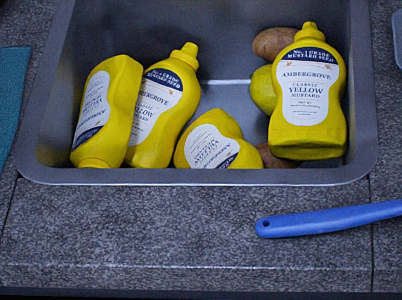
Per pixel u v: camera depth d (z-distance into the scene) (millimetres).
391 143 1073
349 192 1030
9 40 1252
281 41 1311
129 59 1265
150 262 986
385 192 1026
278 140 1193
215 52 1382
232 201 1034
